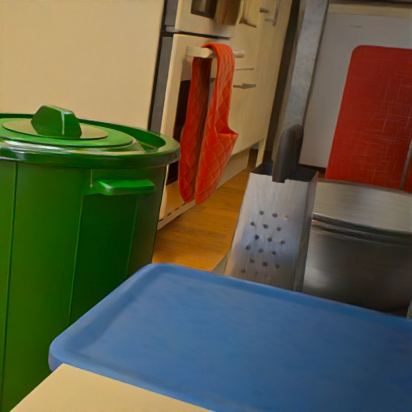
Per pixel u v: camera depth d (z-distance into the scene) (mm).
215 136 1631
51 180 749
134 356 426
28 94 1684
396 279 732
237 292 553
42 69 1650
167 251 1793
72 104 1636
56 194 754
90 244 783
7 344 819
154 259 1719
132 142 860
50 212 761
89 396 312
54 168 744
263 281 635
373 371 436
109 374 395
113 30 1547
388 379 427
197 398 377
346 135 986
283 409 380
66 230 769
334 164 1003
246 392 395
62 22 1598
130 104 1570
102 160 735
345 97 975
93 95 1606
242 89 2364
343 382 418
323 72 2970
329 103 2987
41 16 1619
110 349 432
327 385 412
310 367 434
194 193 1728
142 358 424
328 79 2967
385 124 960
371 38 2855
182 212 2212
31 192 755
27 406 299
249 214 630
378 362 450
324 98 2992
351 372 432
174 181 1733
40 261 780
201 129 1710
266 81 2790
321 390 405
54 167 744
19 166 748
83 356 420
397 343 483
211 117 1622
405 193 917
